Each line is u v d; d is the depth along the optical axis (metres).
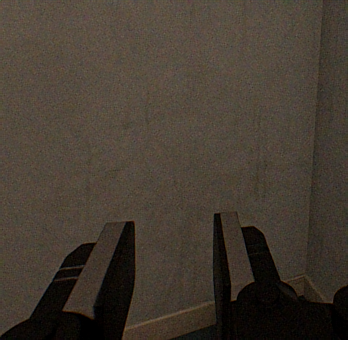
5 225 0.372
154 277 0.458
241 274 0.077
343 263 0.482
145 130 0.425
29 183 0.376
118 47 0.397
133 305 0.451
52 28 0.365
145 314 0.460
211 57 0.450
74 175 0.396
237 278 0.076
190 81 0.442
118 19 0.393
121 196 0.423
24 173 0.373
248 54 0.474
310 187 0.558
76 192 0.399
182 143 0.449
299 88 0.521
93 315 0.066
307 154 0.546
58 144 0.384
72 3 0.370
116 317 0.078
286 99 0.513
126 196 0.426
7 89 0.355
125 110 0.411
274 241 0.541
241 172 0.496
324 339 0.066
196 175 0.465
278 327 0.062
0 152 0.360
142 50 0.410
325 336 0.066
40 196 0.383
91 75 0.389
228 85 0.467
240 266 0.080
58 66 0.373
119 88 0.404
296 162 0.538
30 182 0.377
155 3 0.409
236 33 0.461
